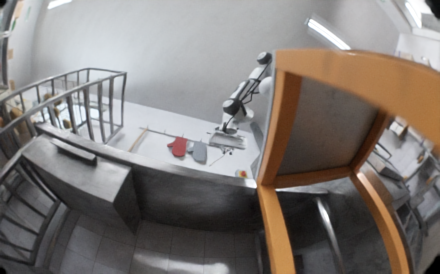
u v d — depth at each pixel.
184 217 0.610
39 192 0.459
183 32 1.339
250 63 1.591
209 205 0.509
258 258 0.610
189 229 0.768
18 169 0.330
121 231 0.594
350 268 0.210
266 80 0.529
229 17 1.213
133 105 1.882
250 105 1.960
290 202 0.517
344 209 0.396
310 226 0.516
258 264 0.572
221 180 0.418
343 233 0.338
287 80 0.193
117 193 0.288
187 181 0.407
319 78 0.108
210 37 1.390
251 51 1.490
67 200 0.382
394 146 1.209
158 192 0.459
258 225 0.708
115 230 0.581
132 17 1.123
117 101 1.841
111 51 1.399
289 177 0.375
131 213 0.452
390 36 0.751
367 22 0.804
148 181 0.418
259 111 2.014
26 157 0.196
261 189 0.348
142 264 0.464
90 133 0.821
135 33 1.285
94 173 0.299
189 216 0.597
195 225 0.694
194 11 1.157
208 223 0.661
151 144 1.347
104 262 0.373
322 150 0.330
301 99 0.247
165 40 1.393
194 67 1.637
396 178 0.428
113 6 0.940
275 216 0.274
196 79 1.738
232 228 0.730
